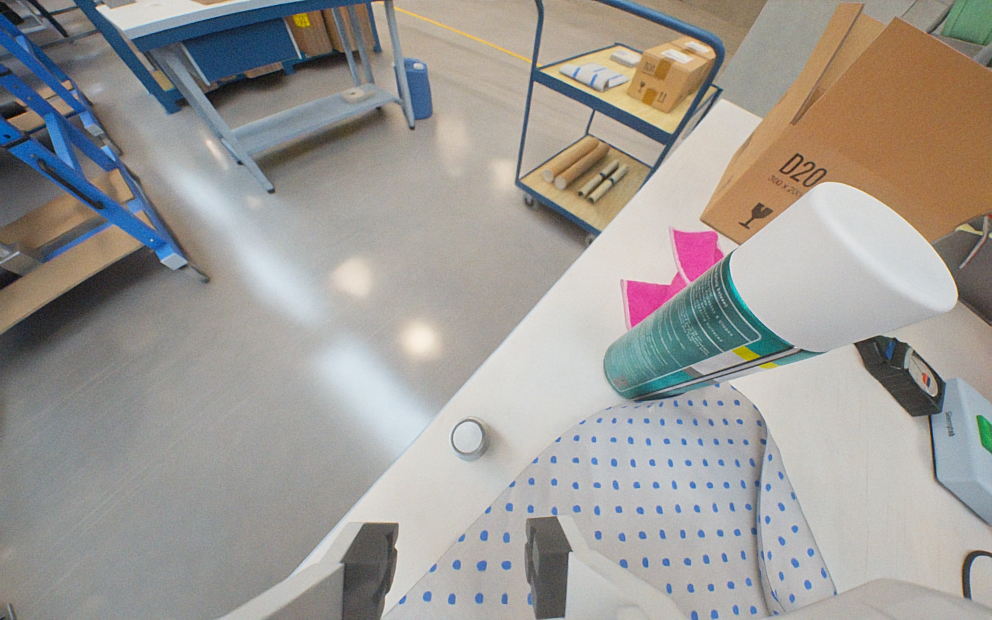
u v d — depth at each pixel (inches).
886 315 2.84
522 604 6.06
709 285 4.89
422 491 7.02
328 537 6.26
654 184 15.68
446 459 7.46
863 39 11.76
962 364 12.29
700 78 42.54
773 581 6.29
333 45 87.29
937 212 8.05
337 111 63.40
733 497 7.76
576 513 7.13
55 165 24.96
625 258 12.24
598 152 63.80
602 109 37.49
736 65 73.68
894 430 9.68
